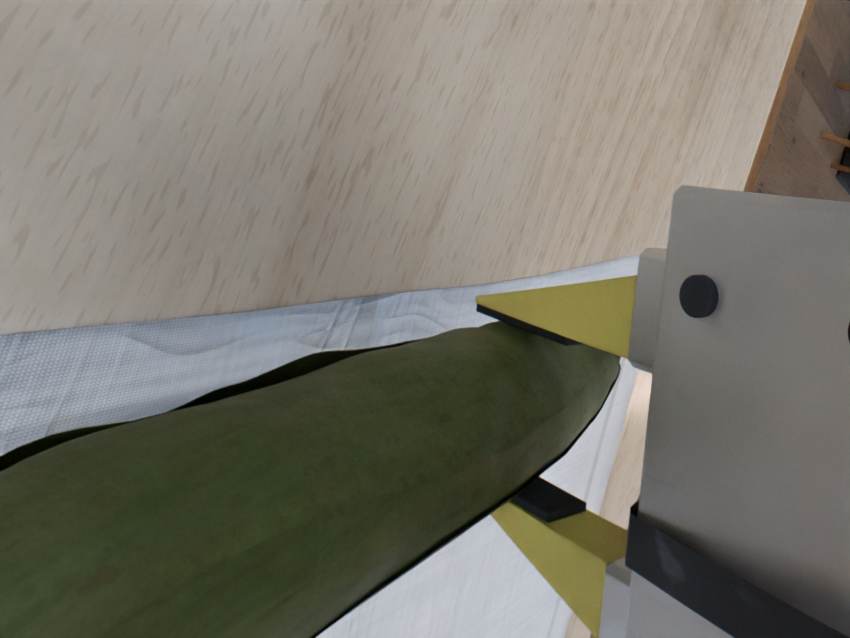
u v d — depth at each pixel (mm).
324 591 73
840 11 3371
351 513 78
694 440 95
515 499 133
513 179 212
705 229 101
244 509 66
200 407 75
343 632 173
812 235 91
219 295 128
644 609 93
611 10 243
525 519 130
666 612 91
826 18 3180
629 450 335
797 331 89
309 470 76
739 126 378
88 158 102
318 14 139
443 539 100
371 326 167
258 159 132
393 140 165
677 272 103
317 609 72
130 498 59
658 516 95
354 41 149
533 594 271
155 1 107
